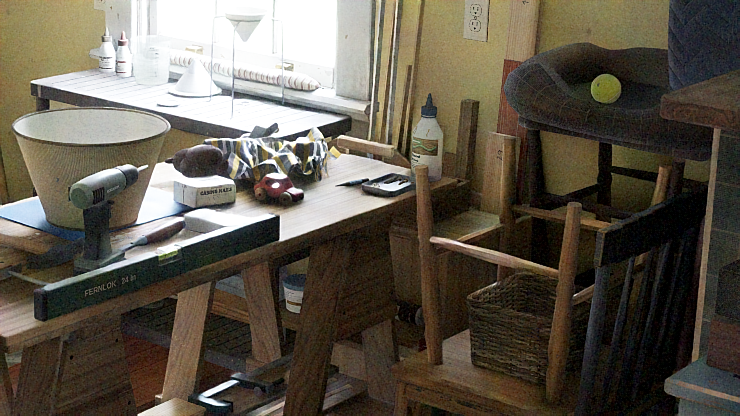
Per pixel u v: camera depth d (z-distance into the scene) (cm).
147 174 325.3
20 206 338.5
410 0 436.3
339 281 353.8
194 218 326.6
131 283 292.6
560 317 322.9
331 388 386.4
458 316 390.3
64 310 280.6
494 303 354.3
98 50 502.0
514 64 410.5
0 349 273.7
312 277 357.7
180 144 497.1
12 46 532.8
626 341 352.9
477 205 426.8
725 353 224.1
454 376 342.8
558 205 382.4
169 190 354.7
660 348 344.0
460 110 421.4
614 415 335.1
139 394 452.4
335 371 398.6
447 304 385.3
